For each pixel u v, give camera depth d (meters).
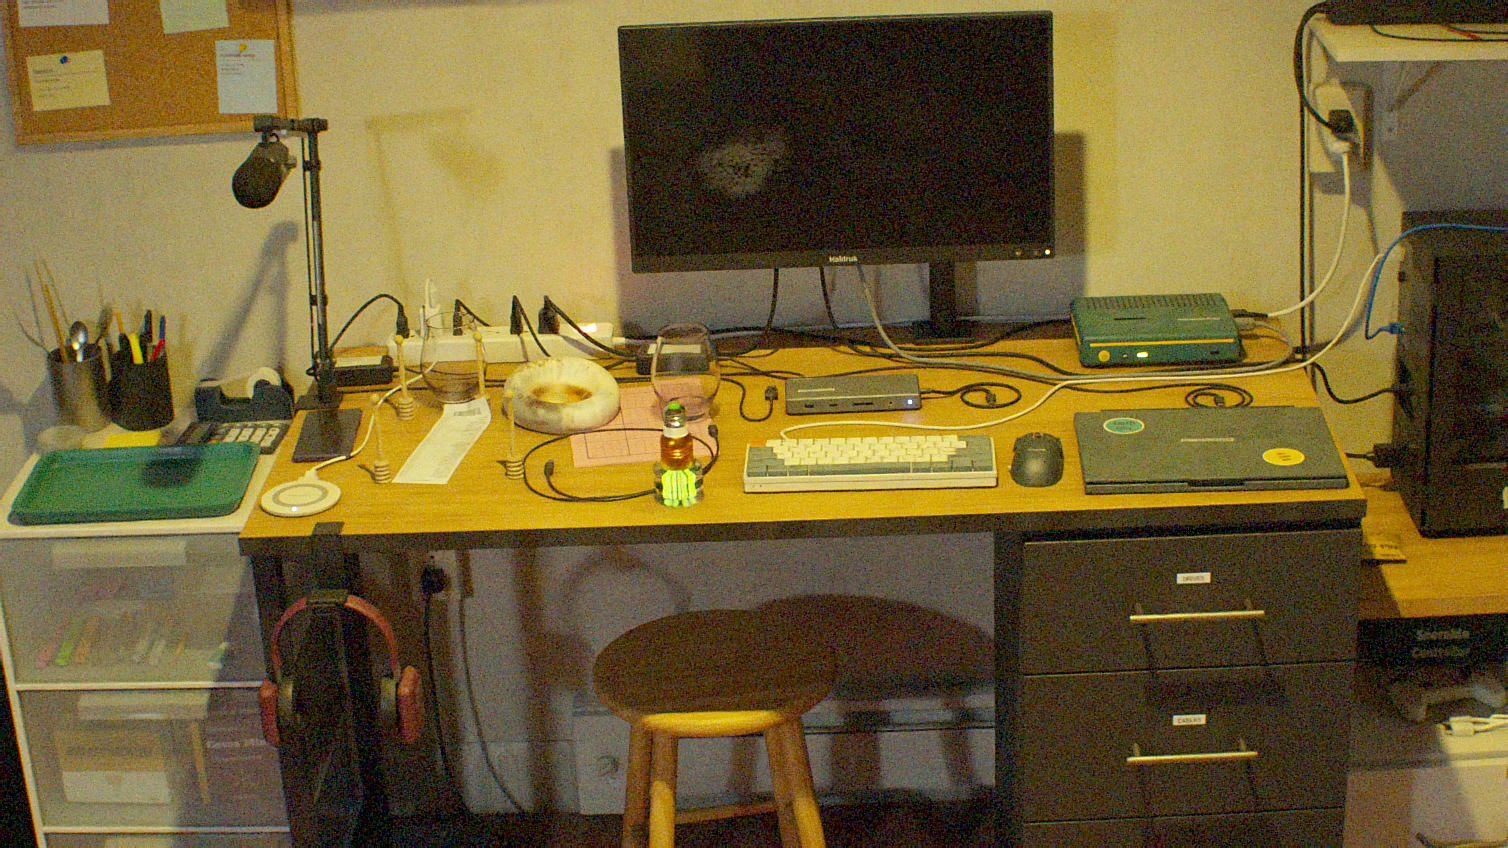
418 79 3.398
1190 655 2.996
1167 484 2.950
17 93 3.390
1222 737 3.037
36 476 3.295
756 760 3.706
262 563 2.990
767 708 3.129
